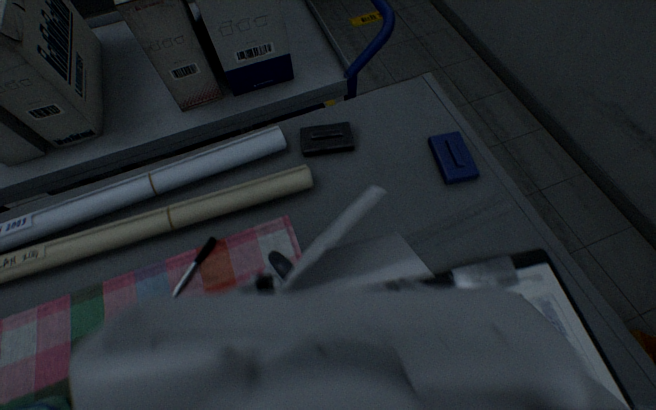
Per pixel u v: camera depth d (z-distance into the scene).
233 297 0.169
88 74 0.752
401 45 2.090
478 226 0.553
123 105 0.775
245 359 0.118
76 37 0.752
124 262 0.551
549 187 1.576
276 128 0.623
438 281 0.511
